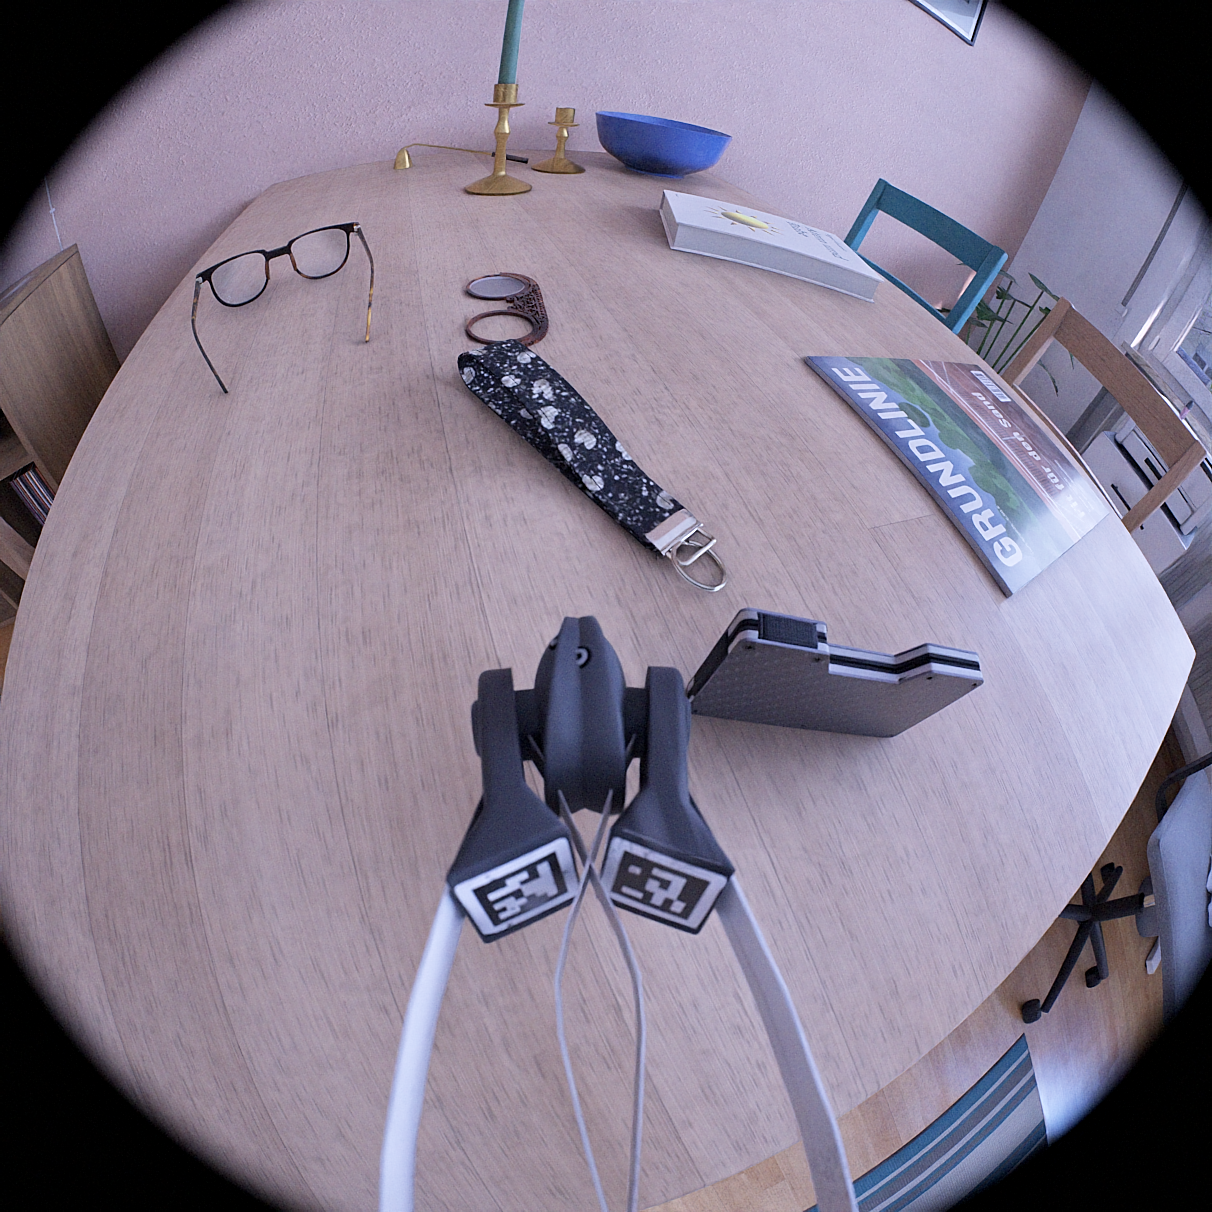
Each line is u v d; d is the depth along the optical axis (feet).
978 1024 2.010
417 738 0.488
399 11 1.257
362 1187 0.191
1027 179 3.009
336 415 0.732
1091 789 0.547
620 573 0.639
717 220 1.369
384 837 0.427
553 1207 0.219
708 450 0.798
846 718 0.519
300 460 0.669
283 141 1.698
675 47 1.921
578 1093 0.311
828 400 0.965
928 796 0.525
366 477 0.667
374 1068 0.290
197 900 0.335
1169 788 3.206
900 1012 0.370
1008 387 1.355
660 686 0.296
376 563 0.593
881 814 0.507
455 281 1.044
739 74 2.155
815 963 0.407
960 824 0.506
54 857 0.281
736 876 0.456
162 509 0.581
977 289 2.139
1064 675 0.668
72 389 1.637
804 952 0.414
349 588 0.568
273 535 0.590
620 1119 0.297
